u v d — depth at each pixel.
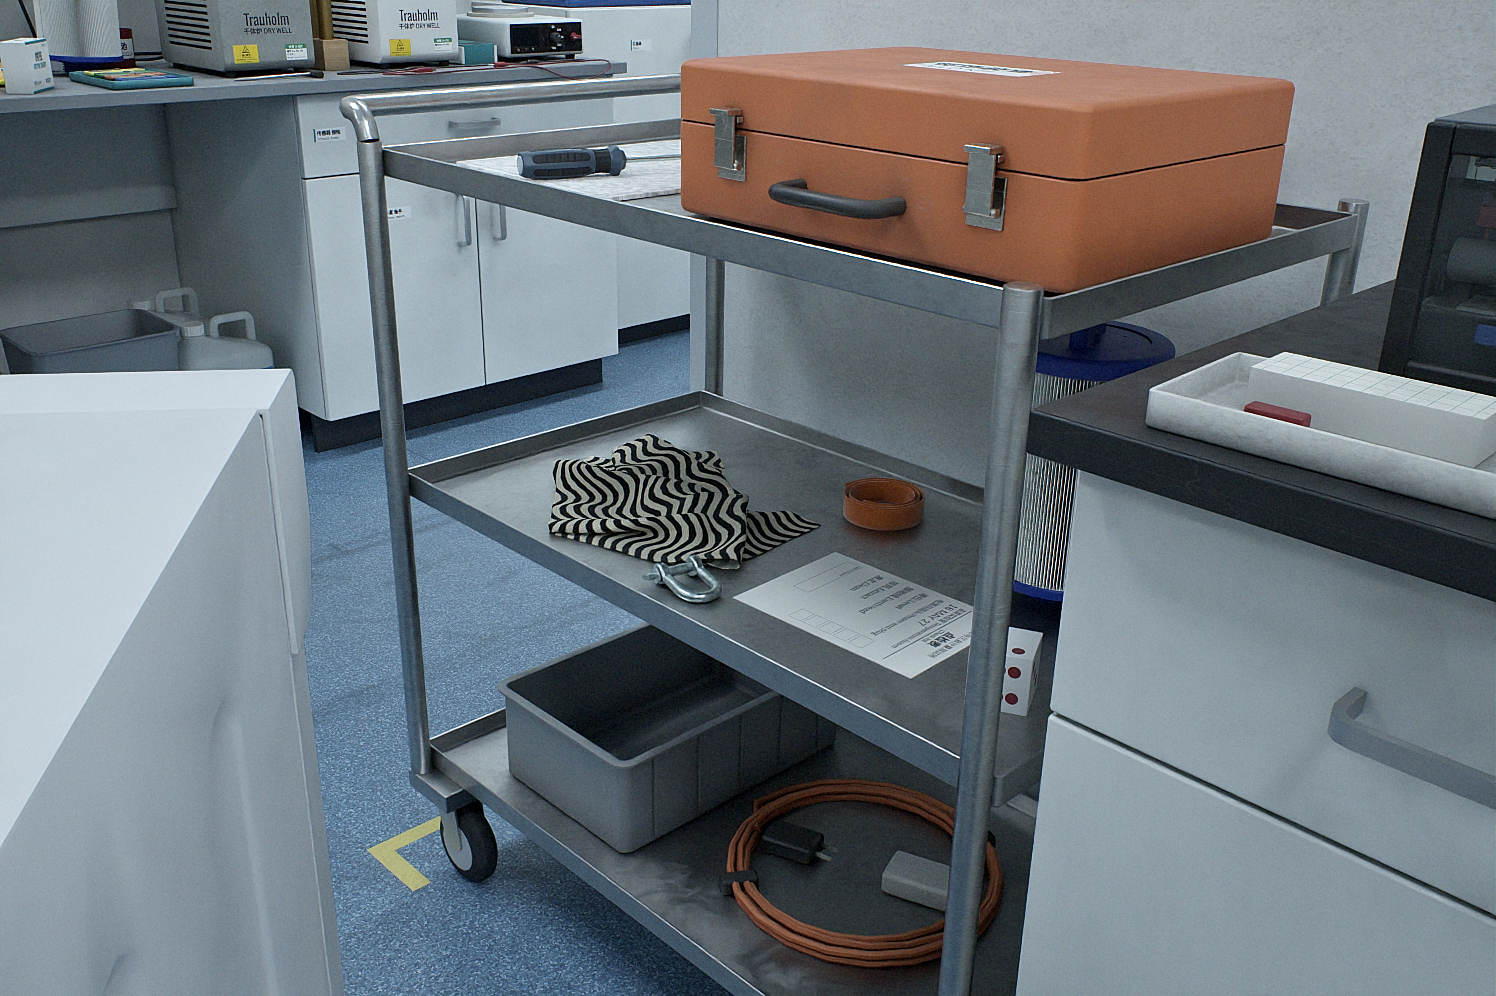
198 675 0.501
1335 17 1.179
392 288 1.414
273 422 0.630
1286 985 0.731
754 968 1.324
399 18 2.865
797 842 1.473
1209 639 0.712
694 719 1.735
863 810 1.567
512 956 1.551
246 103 2.847
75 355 2.633
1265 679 0.694
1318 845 0.696
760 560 1.362
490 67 2.983
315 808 0.723
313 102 2.713
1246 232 1.076
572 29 3.168
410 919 1.605
